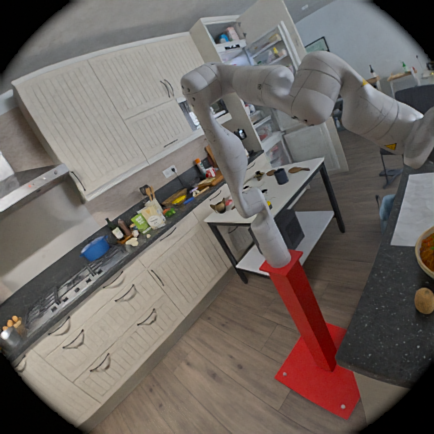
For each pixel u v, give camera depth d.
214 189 2.105
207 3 2.065
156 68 2.019
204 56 2.325
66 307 1.334
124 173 1.851
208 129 0.577
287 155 3.031
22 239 1.640
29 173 1.401
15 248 1.605
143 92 1.941
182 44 2.199
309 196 3.030
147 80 1.964
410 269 0.497
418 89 1.914
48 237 1.765
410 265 0.506
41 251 1.726
